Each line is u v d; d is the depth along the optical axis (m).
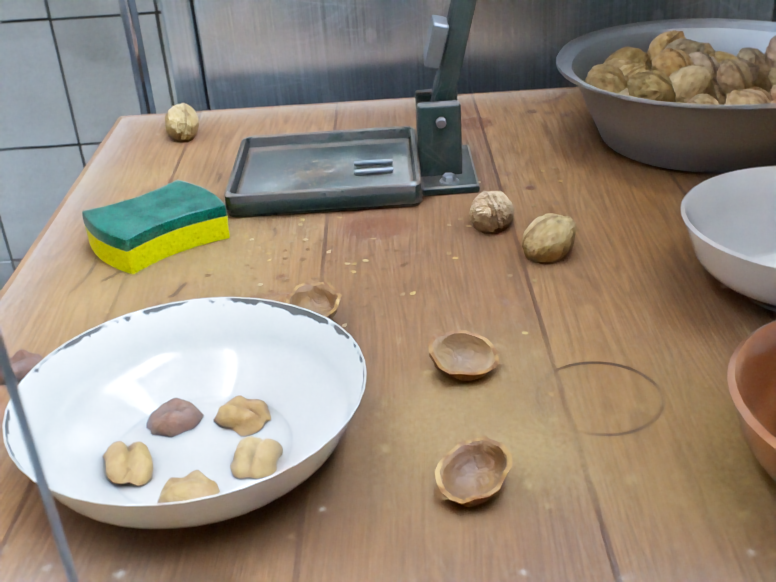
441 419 0.501
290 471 0.408
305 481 0.464
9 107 1.885
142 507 0.390
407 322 0.587
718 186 0.625
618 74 0.788
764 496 0.437
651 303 0.590
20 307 0.632
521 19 1.001
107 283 0.654
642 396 0.508
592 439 0.479
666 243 0.658
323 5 0.989
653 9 0.999
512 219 0.705
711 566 0.402
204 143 0.882
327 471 0.470
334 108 0.947
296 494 0.456
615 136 0.781
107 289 0.646
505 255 0.656
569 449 0.473
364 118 0.916
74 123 1.911
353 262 0.660
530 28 1.006
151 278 0.656
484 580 0.403
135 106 1.890
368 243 0.684
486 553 0.416
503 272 0.635
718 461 0.459
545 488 0.450
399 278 0.636
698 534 0.419
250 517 0.444
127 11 1.027
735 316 0.571
